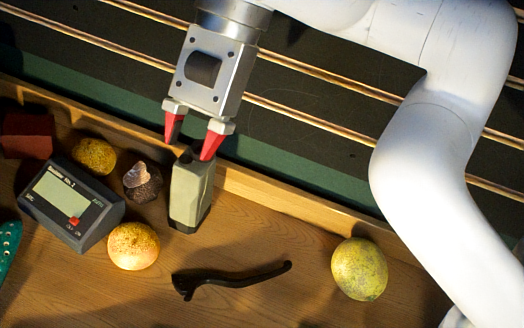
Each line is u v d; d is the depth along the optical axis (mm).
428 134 579
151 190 985
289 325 902
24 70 1110
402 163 570
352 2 562
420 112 601
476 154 834
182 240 977
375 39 604
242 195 1041
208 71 656
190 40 674
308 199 988
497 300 594
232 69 659
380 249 995
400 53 603
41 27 999
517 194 866
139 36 932
